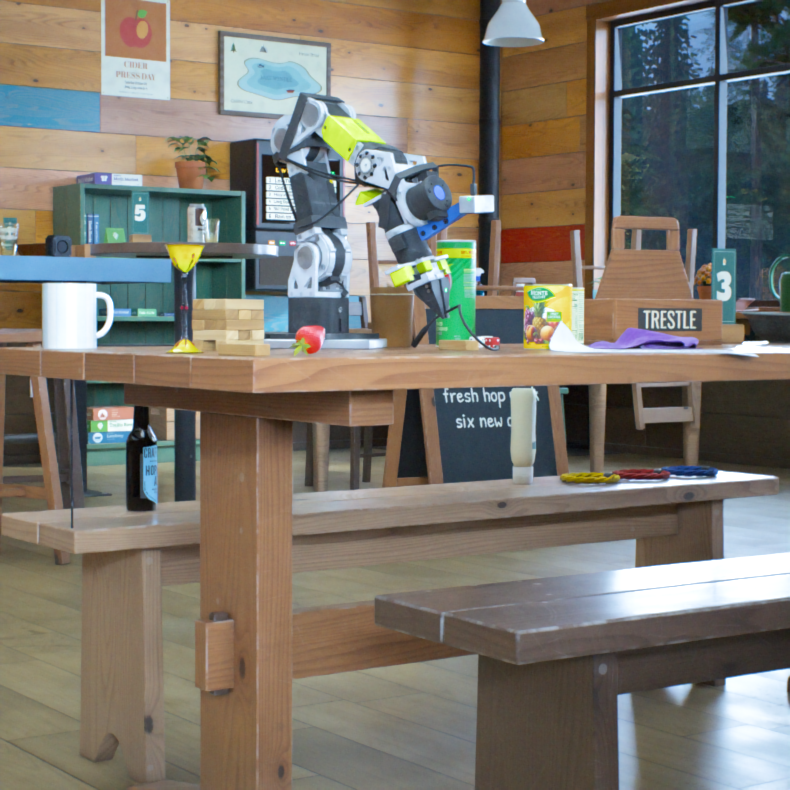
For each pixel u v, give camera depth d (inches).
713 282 135.11
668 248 127.81
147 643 115.02
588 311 125.41
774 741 128.03
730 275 135.95
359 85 410.81
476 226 432.53
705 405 379.15
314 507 124.37
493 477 243.94
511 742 85.26
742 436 370.21
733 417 372.26
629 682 86.38
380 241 415.88
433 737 128.85
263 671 96.32
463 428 243.25
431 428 240.64
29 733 129.60
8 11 359.68
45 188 365.84
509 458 245.71
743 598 84.61
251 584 96.38
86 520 115.92
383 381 85.24
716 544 147.06
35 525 115.21
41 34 364.07
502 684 85.78
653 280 127.25
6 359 105.47
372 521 124.18
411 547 132.96
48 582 203.08
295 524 120.29
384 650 104.27
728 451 373.68
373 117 413.45
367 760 122.09
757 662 91.33
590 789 80.23
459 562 220.98
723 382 374.55
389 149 103.91
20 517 117.53
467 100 429.50
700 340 125.80
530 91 426.25
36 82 363.79
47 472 216.94
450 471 241.01
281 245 386.06
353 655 102.98
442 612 80.57
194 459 240.43
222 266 385.05
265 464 95.91
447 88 425.81
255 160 381.70
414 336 242.78
